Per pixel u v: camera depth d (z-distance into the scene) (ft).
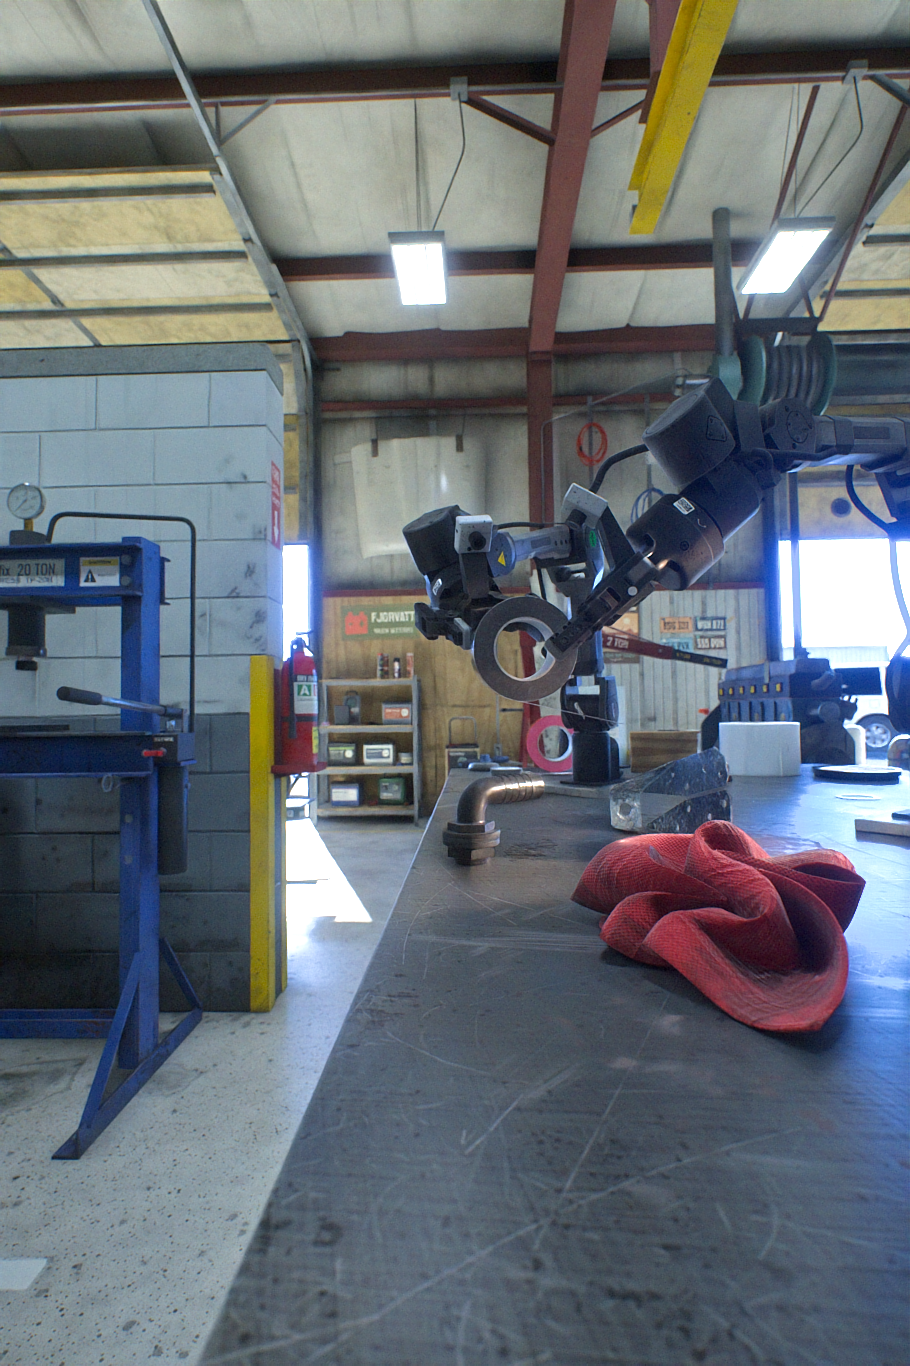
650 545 1.788
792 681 8.326
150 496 7.356
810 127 13.975
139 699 5.812
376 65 12.905
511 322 20.276
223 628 7.269
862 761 17.352
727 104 13.521
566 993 1.052
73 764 5.768
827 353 15.661
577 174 13.472
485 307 19.531
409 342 20.617
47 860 7.221
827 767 4.187
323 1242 0.565
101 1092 5.020
